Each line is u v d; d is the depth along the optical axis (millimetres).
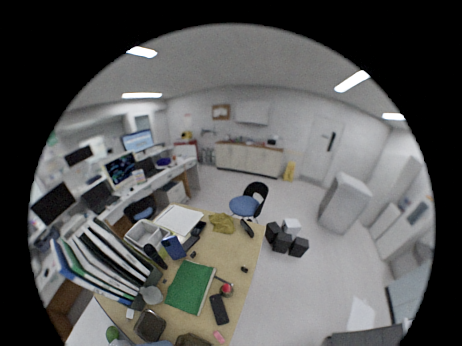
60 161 994
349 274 1325
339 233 1847
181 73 1221
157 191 1909
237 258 581
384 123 1161
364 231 1966
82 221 817
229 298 449
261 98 2190
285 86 1737
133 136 1345
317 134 2331
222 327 369
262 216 2162
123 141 1231
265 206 2376
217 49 670
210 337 341
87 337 220
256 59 876
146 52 445
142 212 1282
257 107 2220
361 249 1627
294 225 1610
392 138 1184
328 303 1096
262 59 857
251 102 2166
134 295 345
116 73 579
